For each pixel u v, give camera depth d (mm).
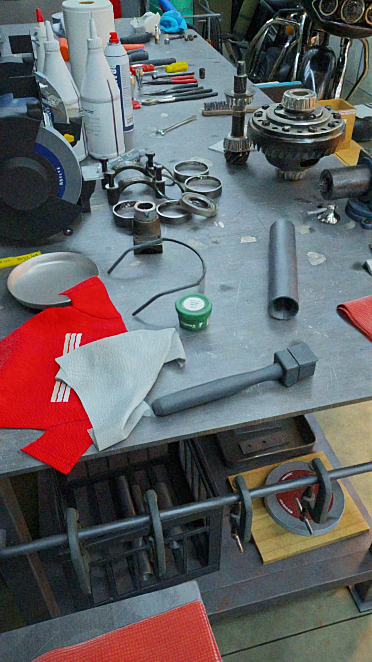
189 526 1338
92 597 1212
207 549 1300
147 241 990
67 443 672
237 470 1468
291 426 1578
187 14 2862
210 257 996
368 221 1064
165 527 1064
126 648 492
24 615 980
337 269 963
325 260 985
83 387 741
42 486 1436
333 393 737
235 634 1344
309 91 1150
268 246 1023
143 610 525
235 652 1324
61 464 650
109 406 713
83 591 823
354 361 784
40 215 974
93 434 682
